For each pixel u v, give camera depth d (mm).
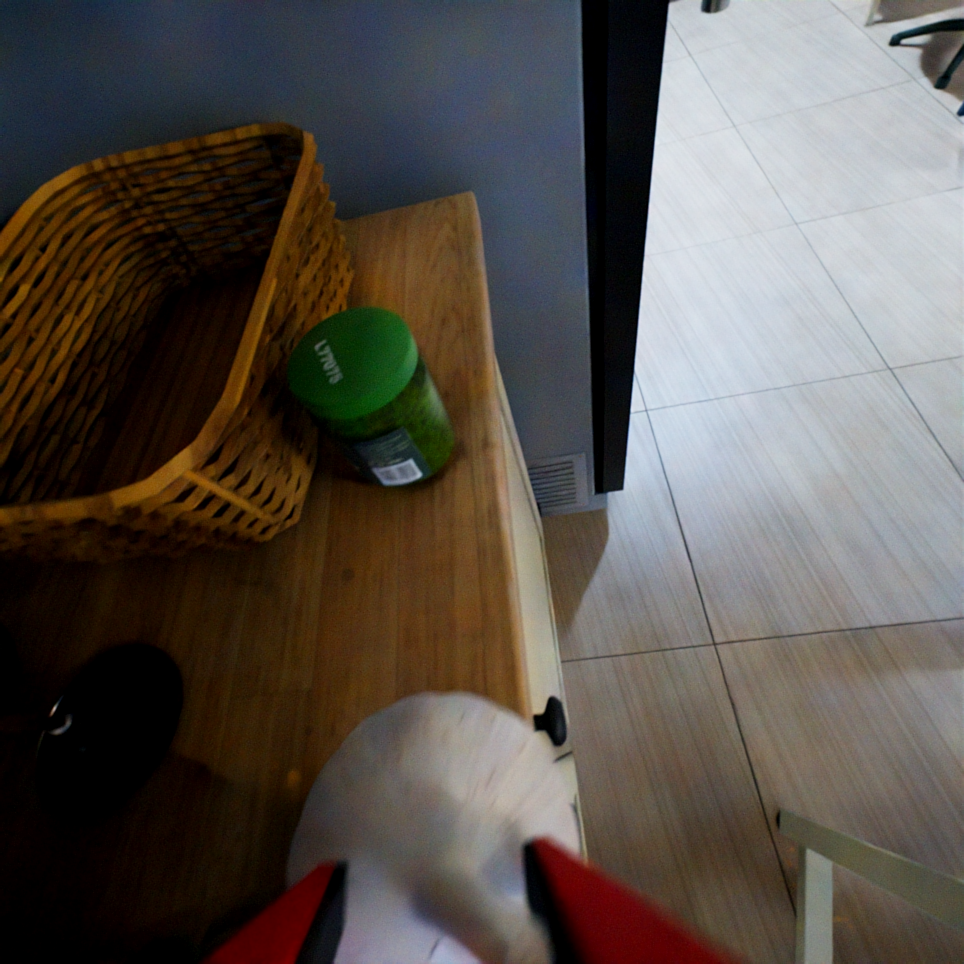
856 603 980
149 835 226
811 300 1363
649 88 406
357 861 84
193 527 244
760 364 1294
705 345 1357
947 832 801
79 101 385
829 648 951
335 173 444
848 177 1569
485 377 322
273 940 62
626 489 1193
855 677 921
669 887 828
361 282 395
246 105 394
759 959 771
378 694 237
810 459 1141
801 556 1042
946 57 1763
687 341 1375
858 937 763
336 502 296
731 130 1805
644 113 422
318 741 232
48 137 405
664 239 1593
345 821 89
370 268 402
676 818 869
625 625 1042
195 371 373
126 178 369
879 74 1791
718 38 2132
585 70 401
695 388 1296
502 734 103
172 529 234
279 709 242
